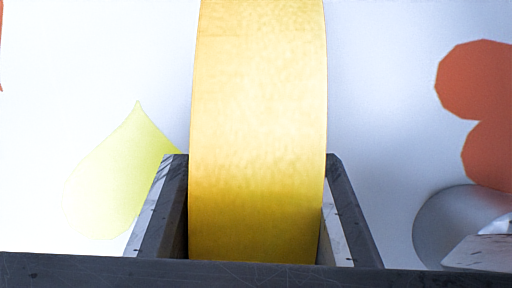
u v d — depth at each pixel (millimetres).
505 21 185
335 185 108
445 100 192
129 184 221
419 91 193
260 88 102
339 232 91
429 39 191
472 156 192
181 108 212
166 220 101
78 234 228
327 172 114
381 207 201
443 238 170
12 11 223
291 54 103
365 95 197
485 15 186
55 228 230
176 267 70
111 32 215
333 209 99
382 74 195
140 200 221
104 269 72
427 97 193
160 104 214
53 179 228
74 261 74
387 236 201
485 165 191
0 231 236
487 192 175
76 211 227
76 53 219
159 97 214
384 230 201
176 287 67
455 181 194
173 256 97
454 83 190
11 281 72
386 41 194
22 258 76
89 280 70
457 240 160
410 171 197
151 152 217
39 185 229
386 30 193
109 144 221
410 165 197
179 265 71
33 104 226
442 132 193
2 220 235
